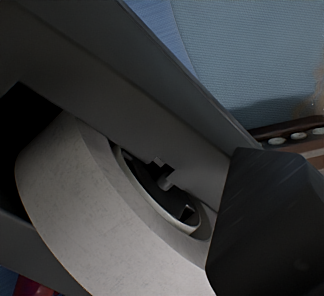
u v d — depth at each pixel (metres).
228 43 0.456
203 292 0.162
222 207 0.130
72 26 0.139
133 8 0.427
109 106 0.149
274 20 0.463
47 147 0.161
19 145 0.187
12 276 0.438
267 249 0.098
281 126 0.474
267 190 0.114
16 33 0.130
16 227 0.162
